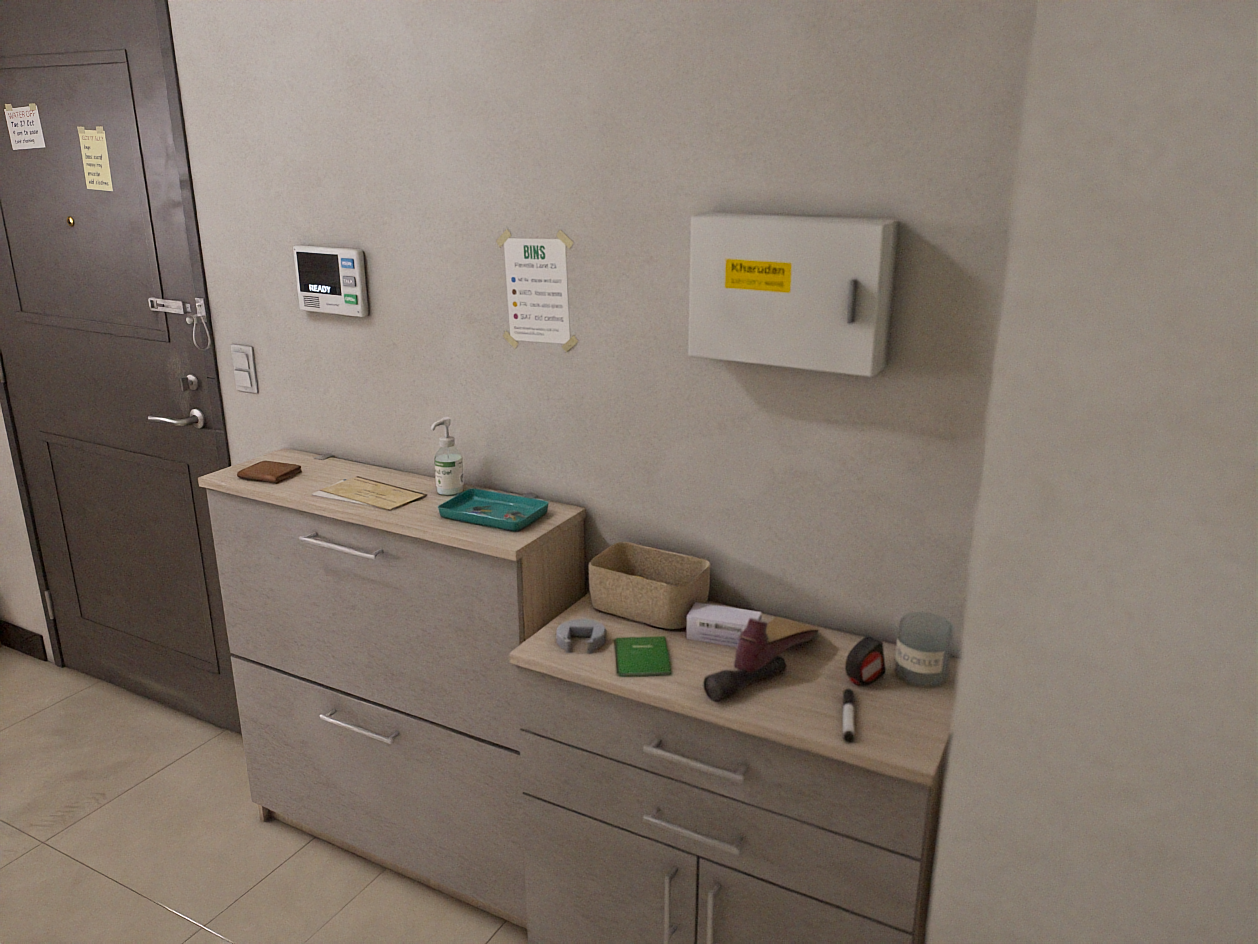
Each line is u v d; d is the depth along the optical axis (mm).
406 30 1996
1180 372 882
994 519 999
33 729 3015
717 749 1663
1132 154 853
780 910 1695
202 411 2637
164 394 2694
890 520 1795
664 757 1674
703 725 1663
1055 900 1084
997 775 1076
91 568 3113
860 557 1844
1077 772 1032
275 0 2134
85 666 3298
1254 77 798
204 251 2460
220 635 2883
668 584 2029
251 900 2343
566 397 2061
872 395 1746
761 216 1702
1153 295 875
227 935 2240
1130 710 987
